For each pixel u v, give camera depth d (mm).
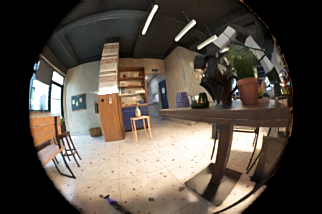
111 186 499
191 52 2950
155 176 736
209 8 818
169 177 700
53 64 737
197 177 593
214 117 228
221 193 280
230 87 355
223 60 523
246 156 540
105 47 1800
